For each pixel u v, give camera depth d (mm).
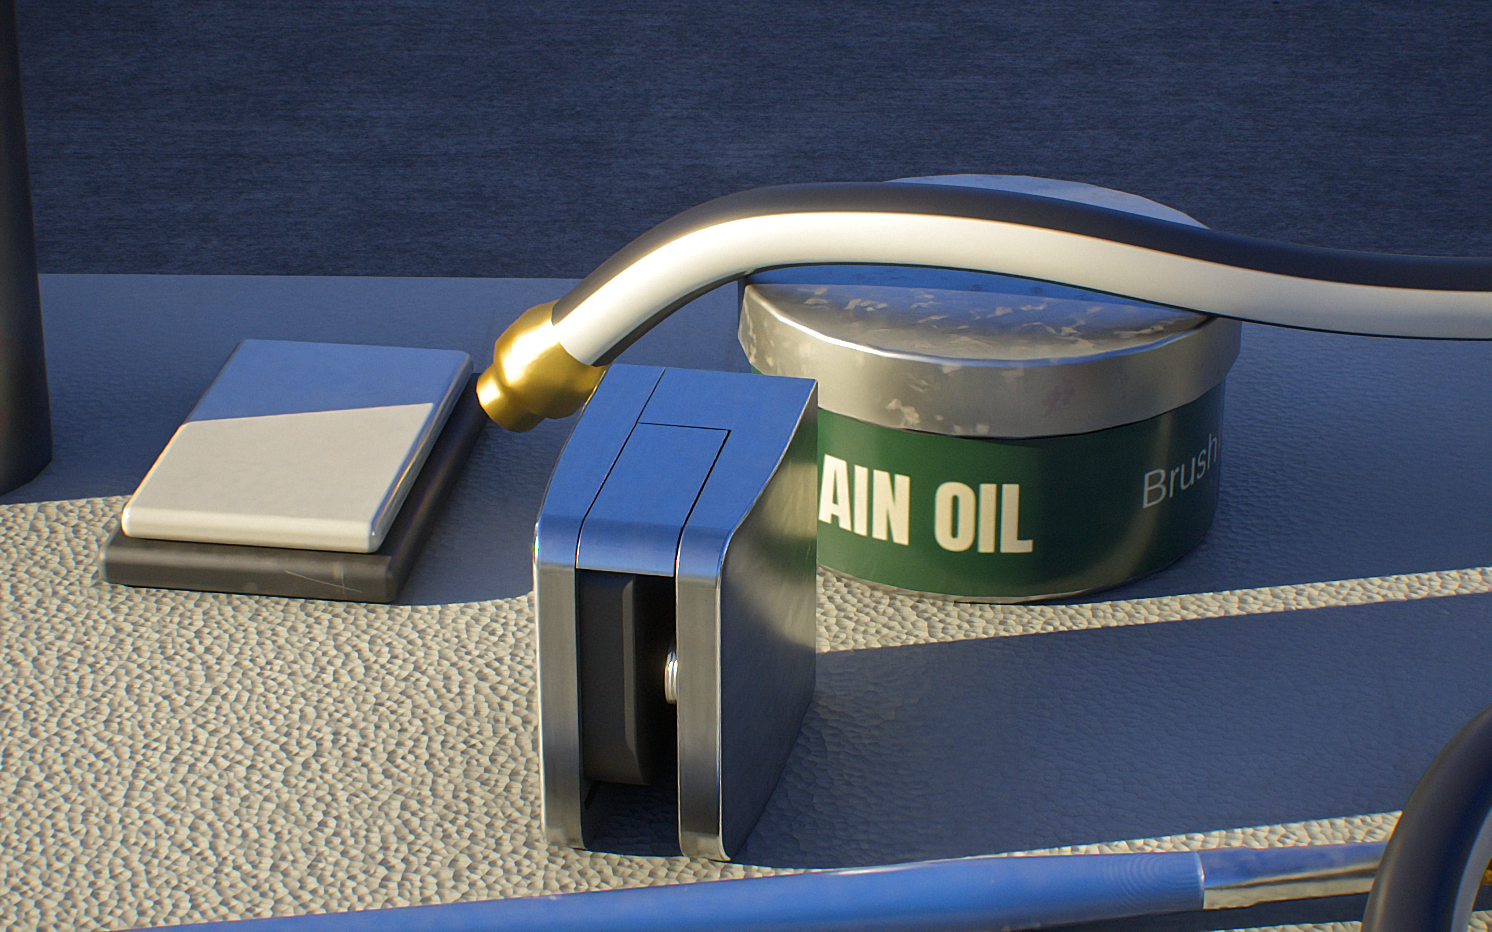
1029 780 453
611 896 415
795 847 439
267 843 439
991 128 2843
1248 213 2674
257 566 497
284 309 594
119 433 549
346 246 2615
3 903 426
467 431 537
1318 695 473
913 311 493
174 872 433
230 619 493
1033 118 2864
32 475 534
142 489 506
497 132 2836
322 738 463
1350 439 547
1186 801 449
